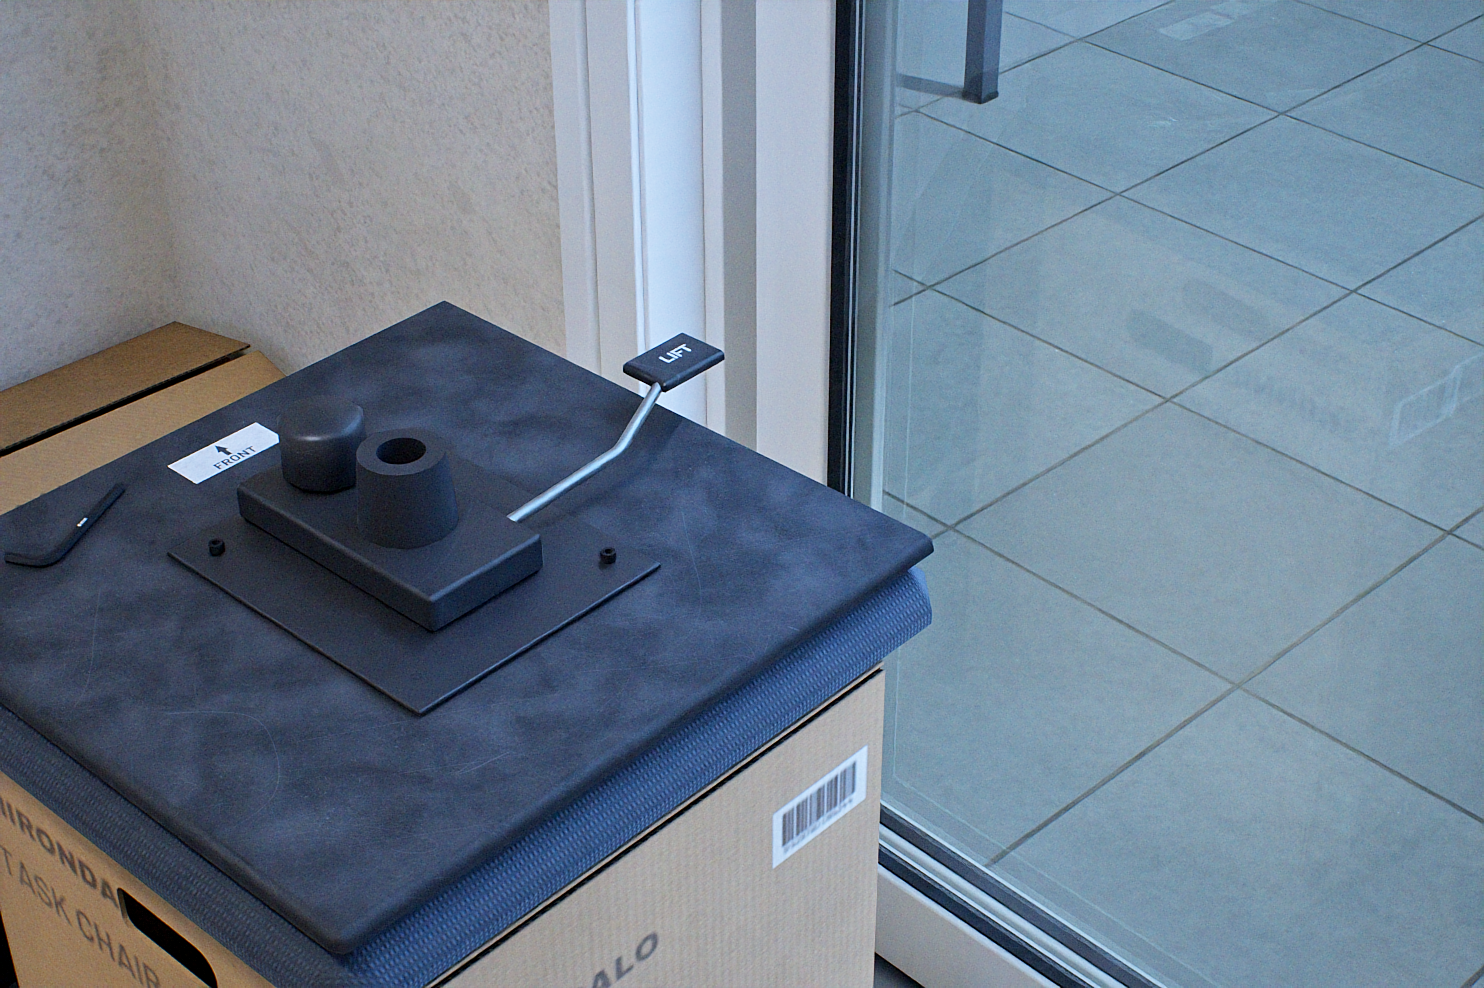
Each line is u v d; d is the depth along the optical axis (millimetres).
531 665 1311
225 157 2256
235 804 1214
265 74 2137
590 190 1815
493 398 1549
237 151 2234
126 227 2367
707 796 1355
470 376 1573
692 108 1780
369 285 2147
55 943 1510
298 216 2195
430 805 1213
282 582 1370
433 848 1185
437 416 1531
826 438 1853
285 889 1161
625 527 1424
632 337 1855
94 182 2319
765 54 1718
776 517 1432
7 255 2282
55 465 2149
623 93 1740
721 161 1795
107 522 1430
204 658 1317
